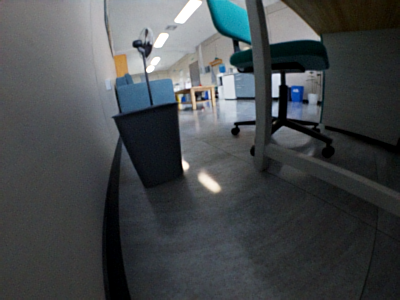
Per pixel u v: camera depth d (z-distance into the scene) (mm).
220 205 341
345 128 651
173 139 423
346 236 170
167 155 433
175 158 454
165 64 8273
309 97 2340
